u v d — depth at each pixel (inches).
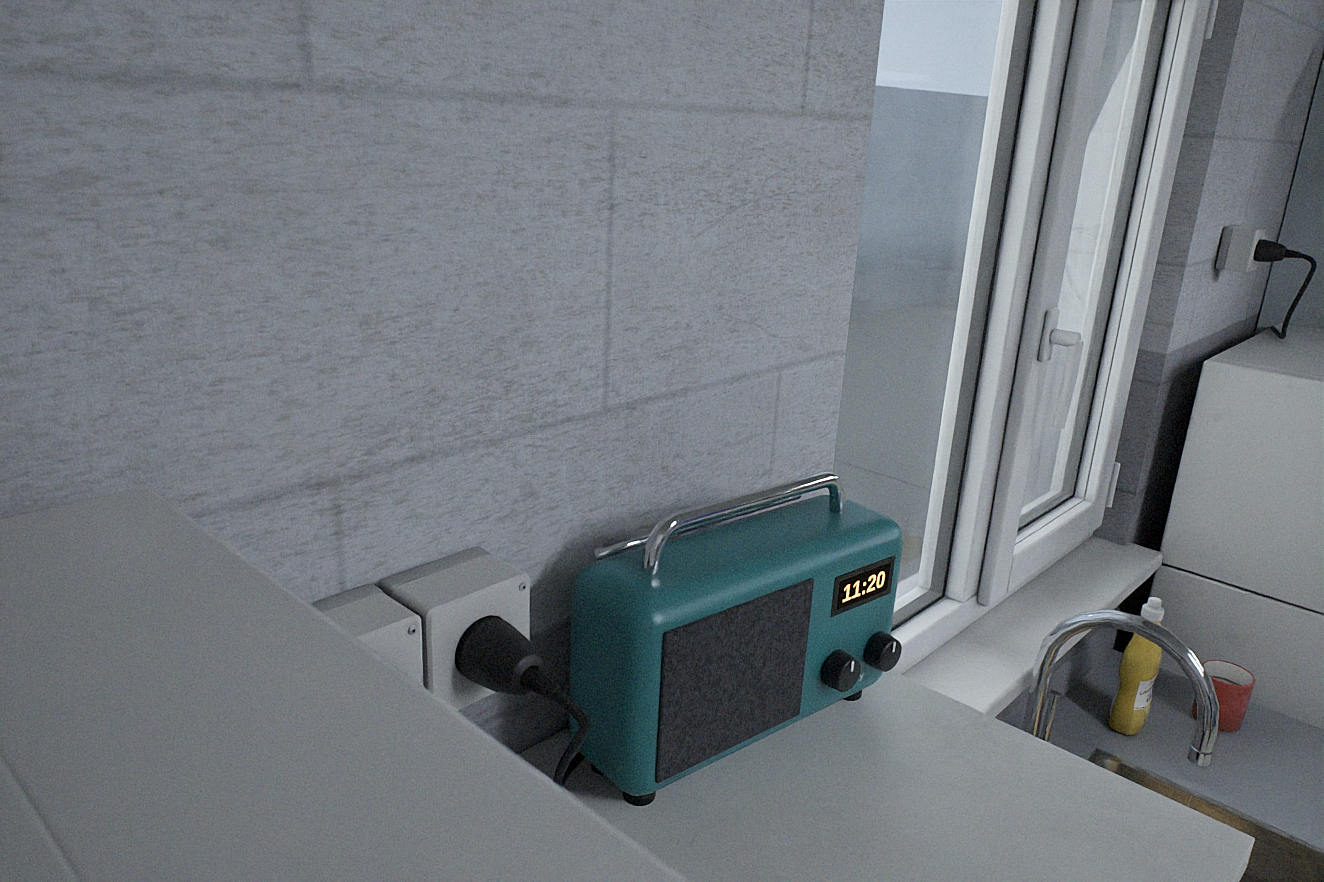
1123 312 61.35
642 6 23.47
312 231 18.82
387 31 18.90
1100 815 25.60
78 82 15.37
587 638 24.29
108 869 8.37
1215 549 65.12
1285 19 64.29
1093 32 45.84
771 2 26.83
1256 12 59.28
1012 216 48.15
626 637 22.99
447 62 20.02
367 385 20.57
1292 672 63.42
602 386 25.79
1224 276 69.53
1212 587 65.74
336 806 9.25
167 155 16.58
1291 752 59.41
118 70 15.73
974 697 49.18
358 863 8.58
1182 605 67.33
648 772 24.10
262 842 8.76
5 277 15.31
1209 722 45.22
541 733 27.55
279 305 18.71
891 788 26.23
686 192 26.26
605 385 25.86
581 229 23.85
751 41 26.63
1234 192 65.87
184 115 16.62
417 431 21.81
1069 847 24.40
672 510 29.36
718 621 23.93
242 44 17.01
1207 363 63.18
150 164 16.43
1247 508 63.28
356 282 19.78
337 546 21.04
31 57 14.84
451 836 8.95
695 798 25.46
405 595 21.31
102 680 11.01
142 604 12.66
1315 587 61.51
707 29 25.28
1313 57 72.28
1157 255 61.32
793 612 25.77
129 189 16.29
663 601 23.13
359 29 18.48
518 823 9.15
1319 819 53.64
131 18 15.68
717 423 29.91
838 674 27.06
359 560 21.55
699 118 25.90
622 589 23.54
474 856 8.72
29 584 13.02
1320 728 62.95
